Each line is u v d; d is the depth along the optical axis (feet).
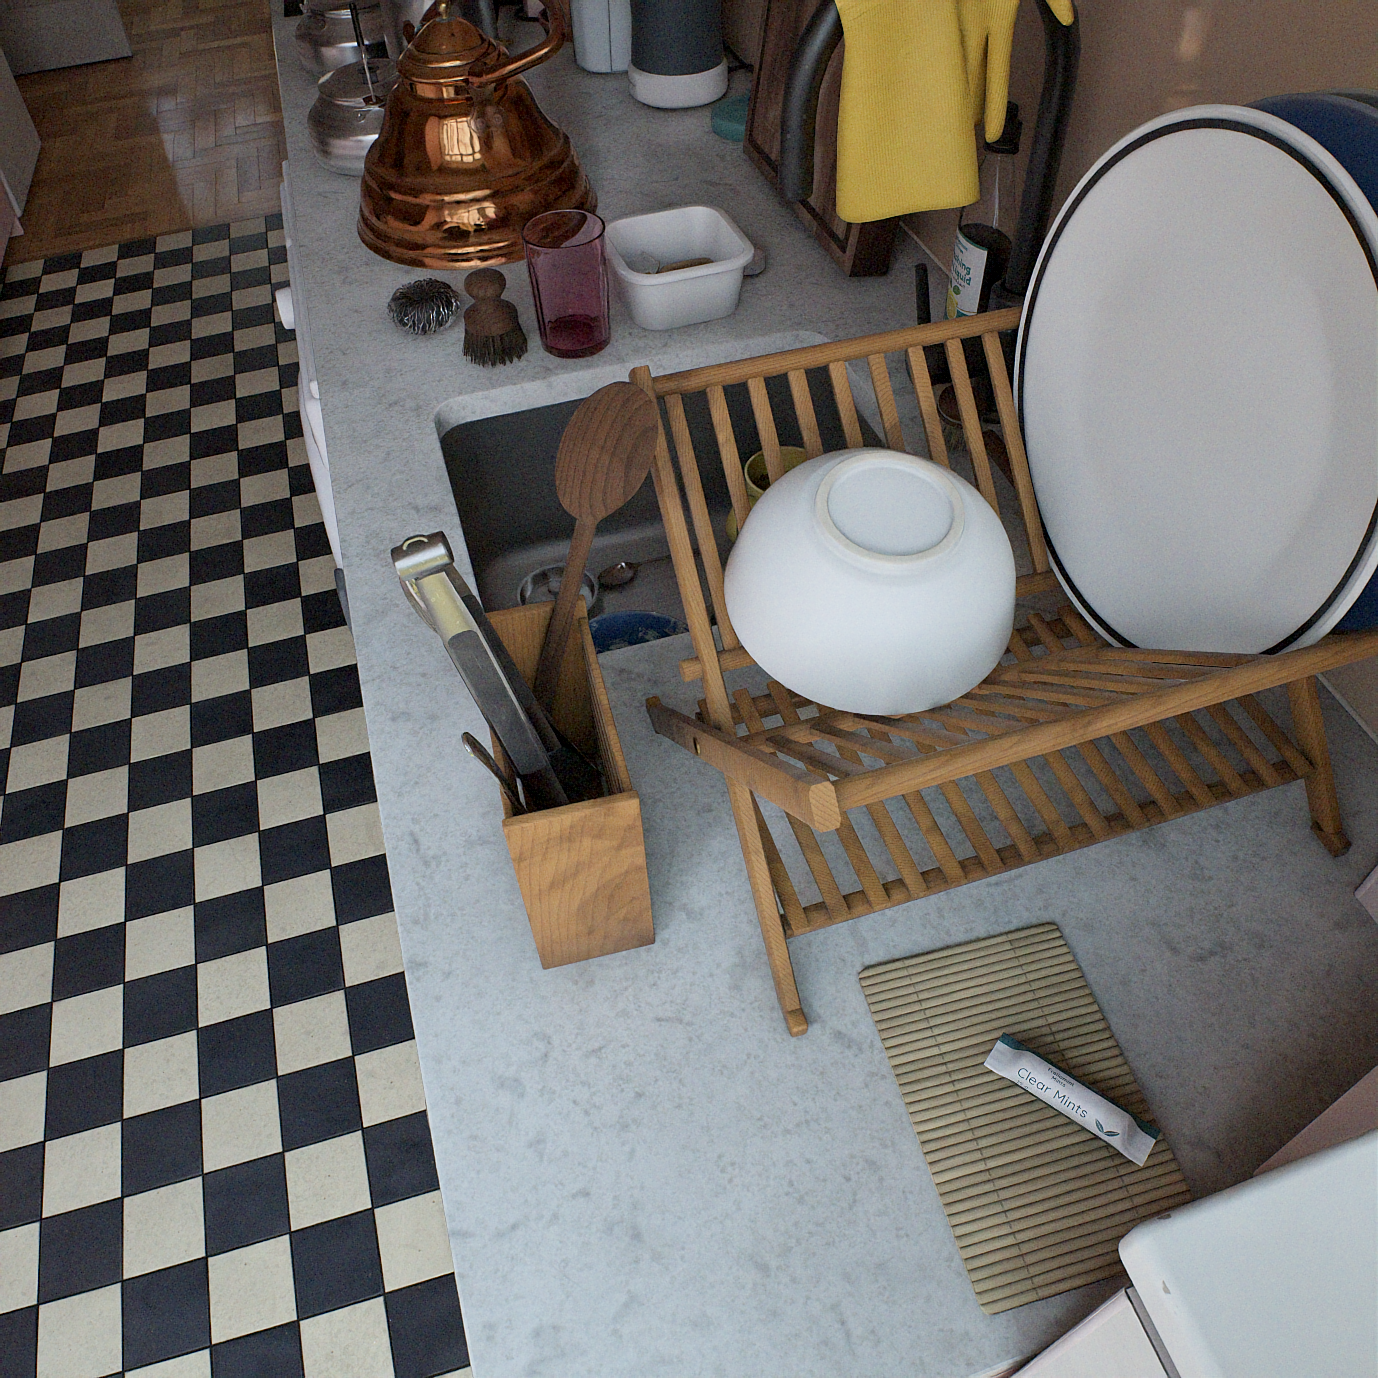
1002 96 2.433
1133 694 2.330
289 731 6.339
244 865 5.749
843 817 2.147
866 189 2.486
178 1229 4.552
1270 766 2.196
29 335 9.373
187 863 5.763
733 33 5.185
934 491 1.729
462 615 1.656
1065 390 2.007
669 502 1.932
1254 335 1.573
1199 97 2.438
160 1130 4.833
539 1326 1.704
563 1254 1.775
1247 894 2.171
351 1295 4.376
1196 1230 1.152
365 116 4.295
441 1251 4.483
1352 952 2.079
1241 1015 2.006
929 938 2.133
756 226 4.045
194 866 5.756
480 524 3.739
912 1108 1.906
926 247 3.888
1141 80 2.606
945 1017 2.014
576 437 1.758
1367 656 1.493
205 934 5.484
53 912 5.583
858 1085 1.947
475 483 3.624
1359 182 1.504
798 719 2.311
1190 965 2.076
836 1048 1.993
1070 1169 1.828
